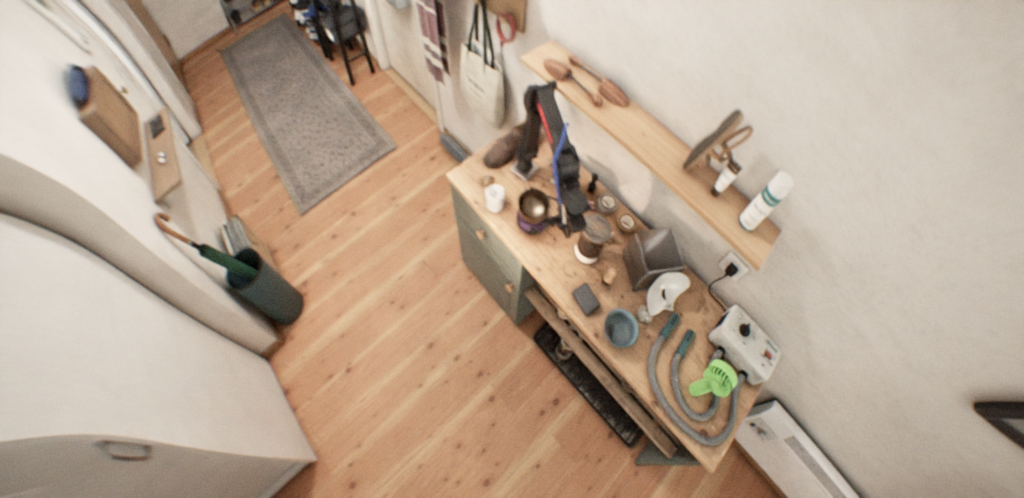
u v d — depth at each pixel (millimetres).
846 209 751
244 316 1503
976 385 620
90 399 547
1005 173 448
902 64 501
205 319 1299
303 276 1985
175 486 871
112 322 721
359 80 2739
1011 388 574
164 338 952
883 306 766
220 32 3010
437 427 1696
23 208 612
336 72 2777
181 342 1048
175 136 1718
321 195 2230
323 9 2601
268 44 2951
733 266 1135
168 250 1076
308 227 2128
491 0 1342
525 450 1677
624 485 1627
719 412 1090
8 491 496
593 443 1708
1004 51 396
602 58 1126
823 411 1119
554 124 1003
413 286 2008
